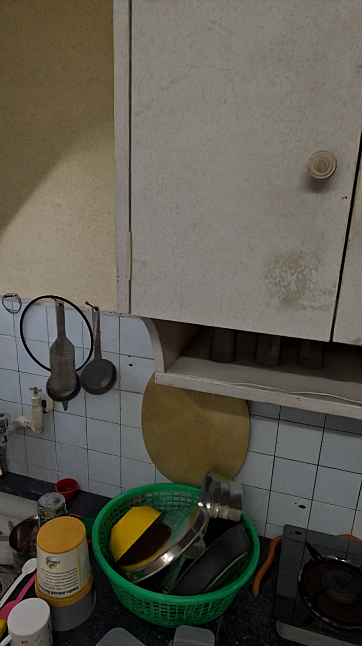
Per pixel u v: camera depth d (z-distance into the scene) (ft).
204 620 3.234
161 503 4.308
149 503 4.352
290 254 1.746
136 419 4.091
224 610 3.360
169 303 1.960
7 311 4.145
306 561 3.490
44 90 3.430
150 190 1.831
